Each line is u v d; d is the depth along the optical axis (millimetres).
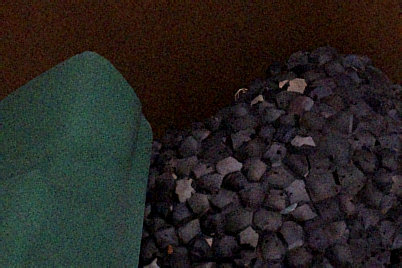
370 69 114
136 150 96
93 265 70
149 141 102
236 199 92
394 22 123
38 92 99
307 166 95
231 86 127
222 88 127
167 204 95
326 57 113
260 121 100
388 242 94
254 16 123
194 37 124
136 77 127
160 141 118
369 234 93
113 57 126
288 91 105
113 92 98
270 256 88
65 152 82
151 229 94
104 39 125
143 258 93
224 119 104
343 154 96
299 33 124
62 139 85
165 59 125
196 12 123
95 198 78
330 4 122
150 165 104
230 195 92
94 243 72
